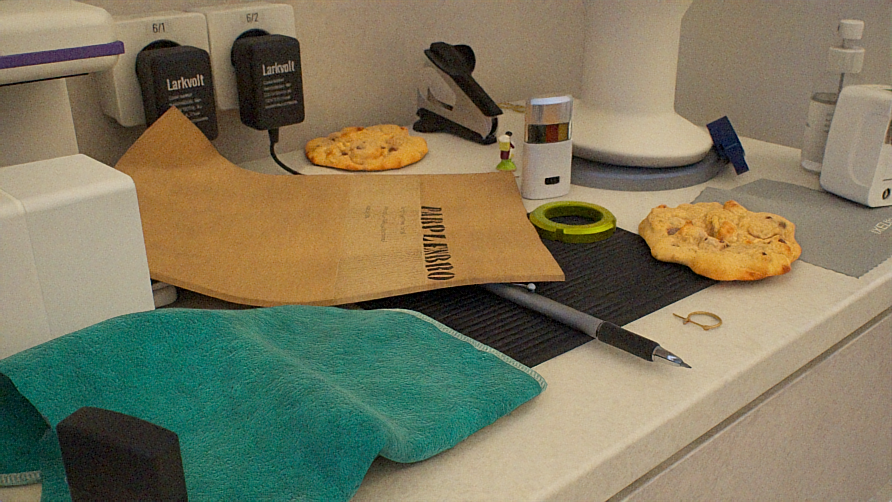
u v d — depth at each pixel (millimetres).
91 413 257
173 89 563
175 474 250
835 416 529
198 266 458
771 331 416
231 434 312
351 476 291
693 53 867
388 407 329
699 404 366
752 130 839
